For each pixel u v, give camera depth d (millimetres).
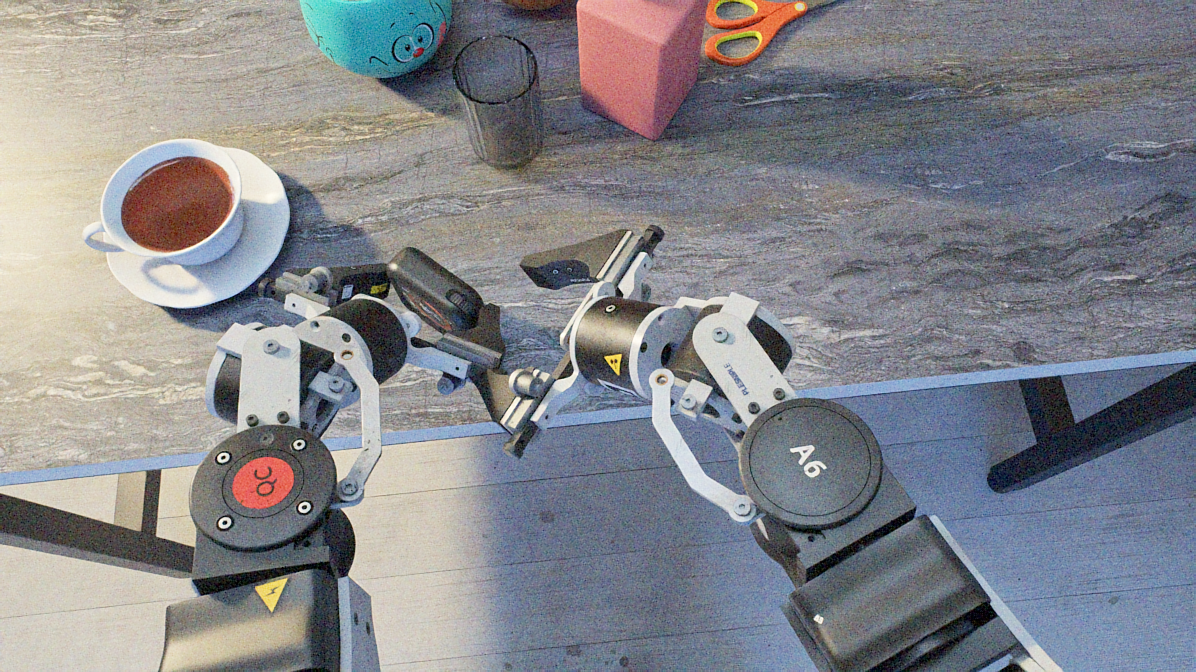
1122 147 733
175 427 661
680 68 694
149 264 700
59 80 780
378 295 638
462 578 1343
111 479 1411
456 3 803
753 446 396
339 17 678
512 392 516
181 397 670
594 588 1334
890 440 1408
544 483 1393
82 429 662
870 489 374
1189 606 1308
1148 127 739
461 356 553
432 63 779
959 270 695
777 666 1289
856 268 698
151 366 680
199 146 681
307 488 387
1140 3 786
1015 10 786
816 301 688
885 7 791
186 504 1394
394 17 683
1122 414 1019
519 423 508
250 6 806
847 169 731
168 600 1346
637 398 662
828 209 717
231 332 444
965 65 766
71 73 782
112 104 769
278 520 376
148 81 777
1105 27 777
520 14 797
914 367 667
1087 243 701
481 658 1301
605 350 489
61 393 673
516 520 1373
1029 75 761
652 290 694
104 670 1307
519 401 516
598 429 1424
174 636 360
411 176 737
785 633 1305
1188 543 1341
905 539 367
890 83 761
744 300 444
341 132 754
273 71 779
